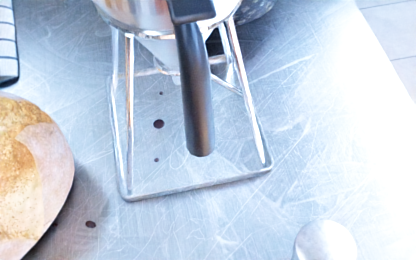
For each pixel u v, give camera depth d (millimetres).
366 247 484
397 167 535
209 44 651
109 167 544
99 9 391
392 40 1904
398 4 2023
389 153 546
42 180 453
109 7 349
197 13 266
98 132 572
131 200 514
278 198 517
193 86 319
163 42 401
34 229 464
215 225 501
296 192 521
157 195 517
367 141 556
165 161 542
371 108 583
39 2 708
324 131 565
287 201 515
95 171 542
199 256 482
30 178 441
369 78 610
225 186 527
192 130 360
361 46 642
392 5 2020
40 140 453
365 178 529
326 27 664
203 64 313
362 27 663
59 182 478
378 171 533
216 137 559
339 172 534
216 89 600
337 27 664
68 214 512
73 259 484
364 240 488
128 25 378
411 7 2011
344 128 567
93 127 576
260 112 583
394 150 548
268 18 677
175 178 529
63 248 490
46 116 488
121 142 558
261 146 505
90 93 607
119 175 525
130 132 450
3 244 435
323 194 519
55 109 593
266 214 507
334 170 535
